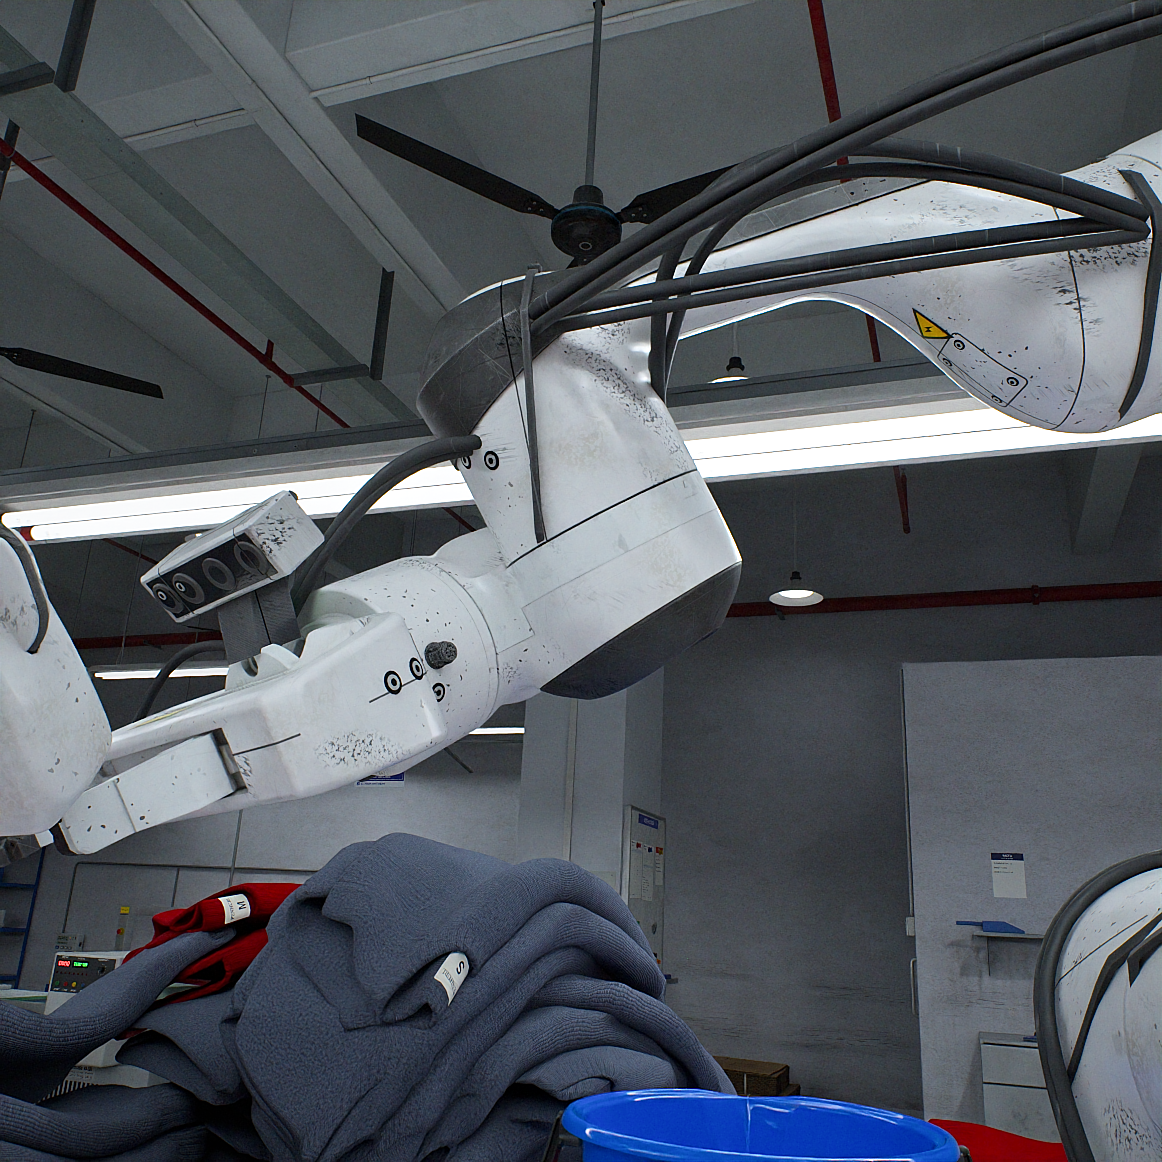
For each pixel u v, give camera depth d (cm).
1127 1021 31.3
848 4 425.4
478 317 43.6
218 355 721.4
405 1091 84.7
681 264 44.4
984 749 540.7
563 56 457.9
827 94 350.2
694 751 847.1
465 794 902.3
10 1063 93.2
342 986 91.3
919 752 550.8
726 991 783.3
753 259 44.1
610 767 573.1
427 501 170.7
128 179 352.2
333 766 32.8
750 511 894.5
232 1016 93.6
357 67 370.8
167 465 184.2
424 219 461.2
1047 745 531.4
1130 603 772.3
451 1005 88.6
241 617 42.4
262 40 358.6
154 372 702.1
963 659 799.5
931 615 817.5
